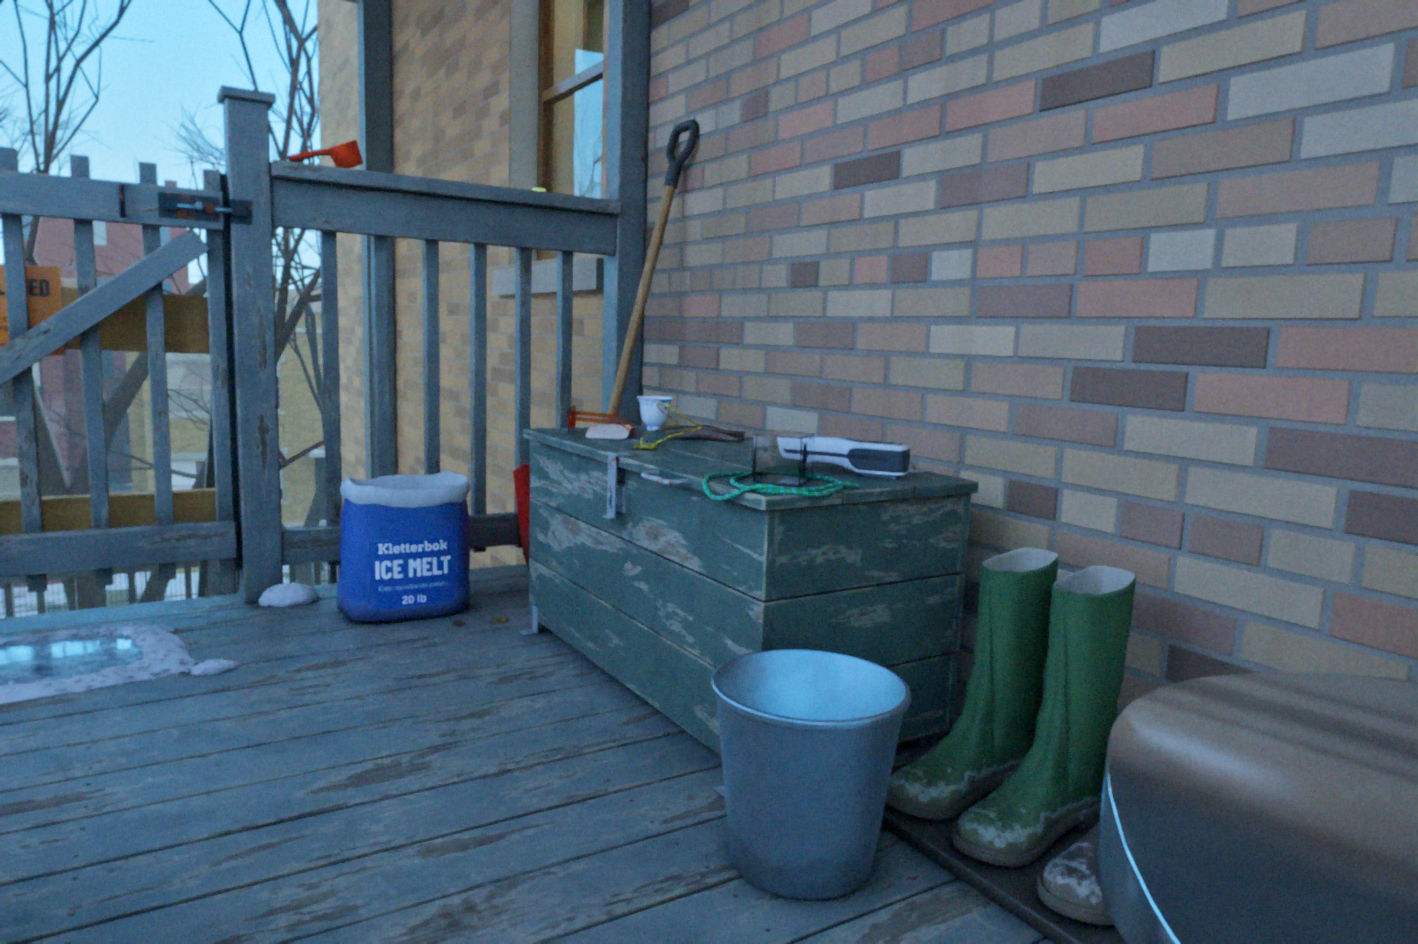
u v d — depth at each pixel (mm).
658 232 2482
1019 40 1578
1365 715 229
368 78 5051
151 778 1411
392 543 2156
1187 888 174
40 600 4640
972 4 1657
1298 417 1225
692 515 1523
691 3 2456
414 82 4750
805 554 1391
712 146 2401
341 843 1252
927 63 1756
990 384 1662
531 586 2166
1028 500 1600
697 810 1373
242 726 1603
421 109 4663
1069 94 1494
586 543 1889
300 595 2300
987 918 1137
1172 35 1350
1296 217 1218
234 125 2138
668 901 1156
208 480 3267
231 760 1477
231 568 2295
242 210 2148
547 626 2092
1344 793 189
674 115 2560
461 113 4126
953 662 1597
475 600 2391
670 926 1101
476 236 2474
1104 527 1478
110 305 2059
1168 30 1351
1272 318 1247
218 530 2235
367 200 2319
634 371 2767
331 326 2352
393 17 5044
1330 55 1176
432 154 4536
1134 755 208
